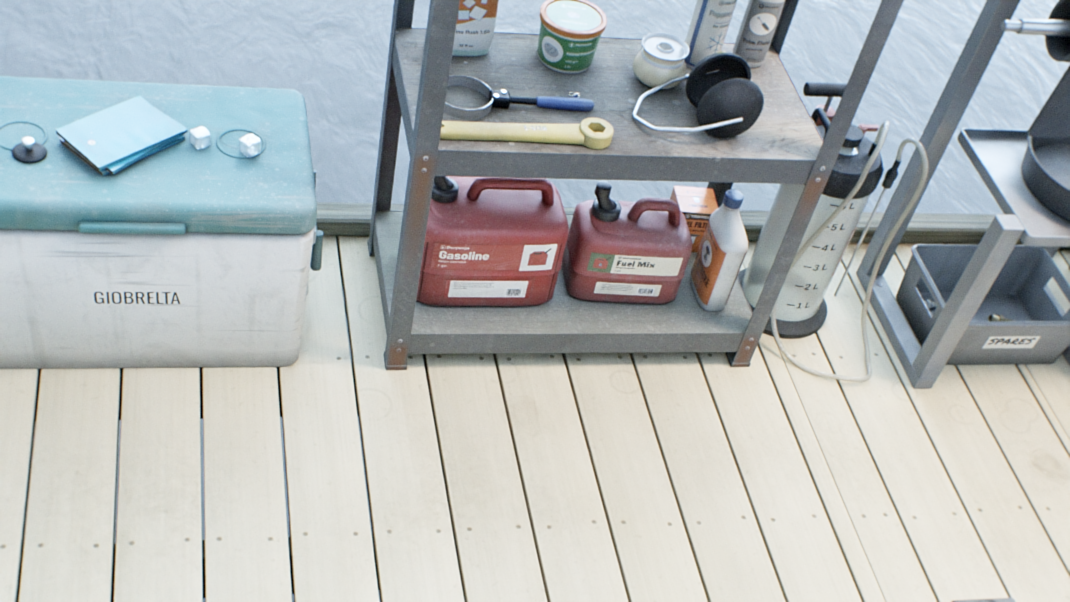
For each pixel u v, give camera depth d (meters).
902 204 2.633
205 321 2.258
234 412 2.289
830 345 2.648
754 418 2.474
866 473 2.422
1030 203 2.396
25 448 2.170
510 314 2.433
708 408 2.474
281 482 2.201
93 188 2.060
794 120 2.274
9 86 2.199
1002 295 2.835
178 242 2.112
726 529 2.279
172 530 2.103
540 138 2.107
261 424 2.280
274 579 2.069
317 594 2.063
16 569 2.014
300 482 2.207
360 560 2.118
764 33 2.312
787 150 2.209
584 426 2.396
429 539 2.168
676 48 2.256
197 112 2.231
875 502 2.376
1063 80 2.261
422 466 2.271
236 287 2.208
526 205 2.352
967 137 2.480
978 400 2.603
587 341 2.444
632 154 2.135
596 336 2.438
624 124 2.189
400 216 2.576
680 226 2.437
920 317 2.679
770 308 2.453
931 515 2.375
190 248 2.126
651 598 2.155
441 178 2.284
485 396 2.407
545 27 2.224
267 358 2.353
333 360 2.410
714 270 2.455
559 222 2.343
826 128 2.355
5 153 2.084
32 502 2.100
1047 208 2.394
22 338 2.225
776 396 2.524
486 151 2.079
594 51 2.258
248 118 2.241
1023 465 2.498
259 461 2.224
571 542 2.208
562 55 2.236
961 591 2.266
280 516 2.154
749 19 2.296
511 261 2.351
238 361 2.348
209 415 2.276
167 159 2.135
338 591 2.072
